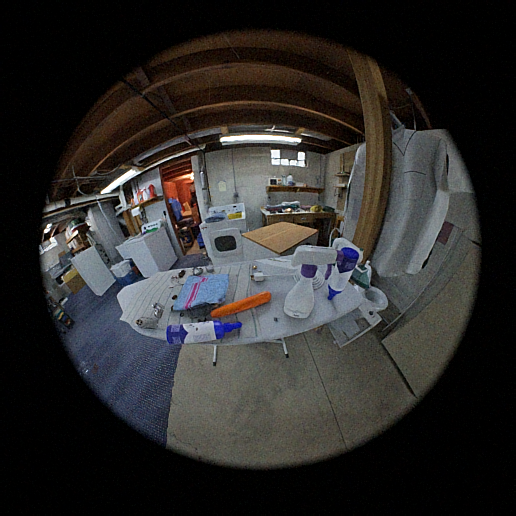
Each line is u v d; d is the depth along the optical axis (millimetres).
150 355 515
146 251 1370
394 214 292
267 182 1930
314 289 351
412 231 214
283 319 269
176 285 368
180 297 319
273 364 637
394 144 155
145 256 1408
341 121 588
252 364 644
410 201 188
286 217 1692
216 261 1679
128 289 329
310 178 1969
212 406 295
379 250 405
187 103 376
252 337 228
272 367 614
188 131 747
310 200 2220
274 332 237
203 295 335
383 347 457
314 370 533
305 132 1052
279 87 401
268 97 469
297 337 836
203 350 723
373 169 244
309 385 433
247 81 328
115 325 595
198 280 409
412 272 211
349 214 571
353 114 507
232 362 654
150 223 1671
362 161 362
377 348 482
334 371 476
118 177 740
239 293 363
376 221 314
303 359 640
